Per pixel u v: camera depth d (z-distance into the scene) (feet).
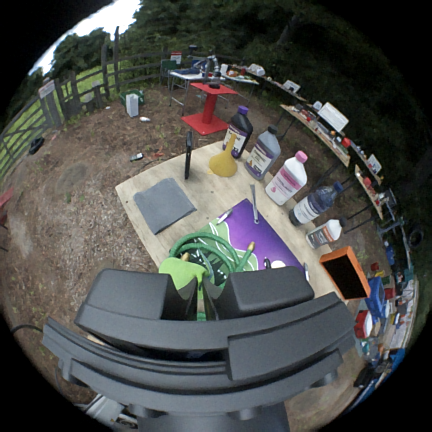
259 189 1.892
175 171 1.721
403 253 5.857
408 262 3.996
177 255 1.317
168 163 1.753
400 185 5.551
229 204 1.683
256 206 1.734
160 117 6.419
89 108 5.697
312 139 9.905
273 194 1.788
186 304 0.173
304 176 1.381
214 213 1.592
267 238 1.602
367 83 5.495
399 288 5.115
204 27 13.130
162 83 8.895
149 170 1.649
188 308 0.174
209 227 1.508
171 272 0.752
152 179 1.604
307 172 7.069
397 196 6.158
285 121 9.817
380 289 3.853
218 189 1.740
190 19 12.218
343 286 1.394
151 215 1.363
